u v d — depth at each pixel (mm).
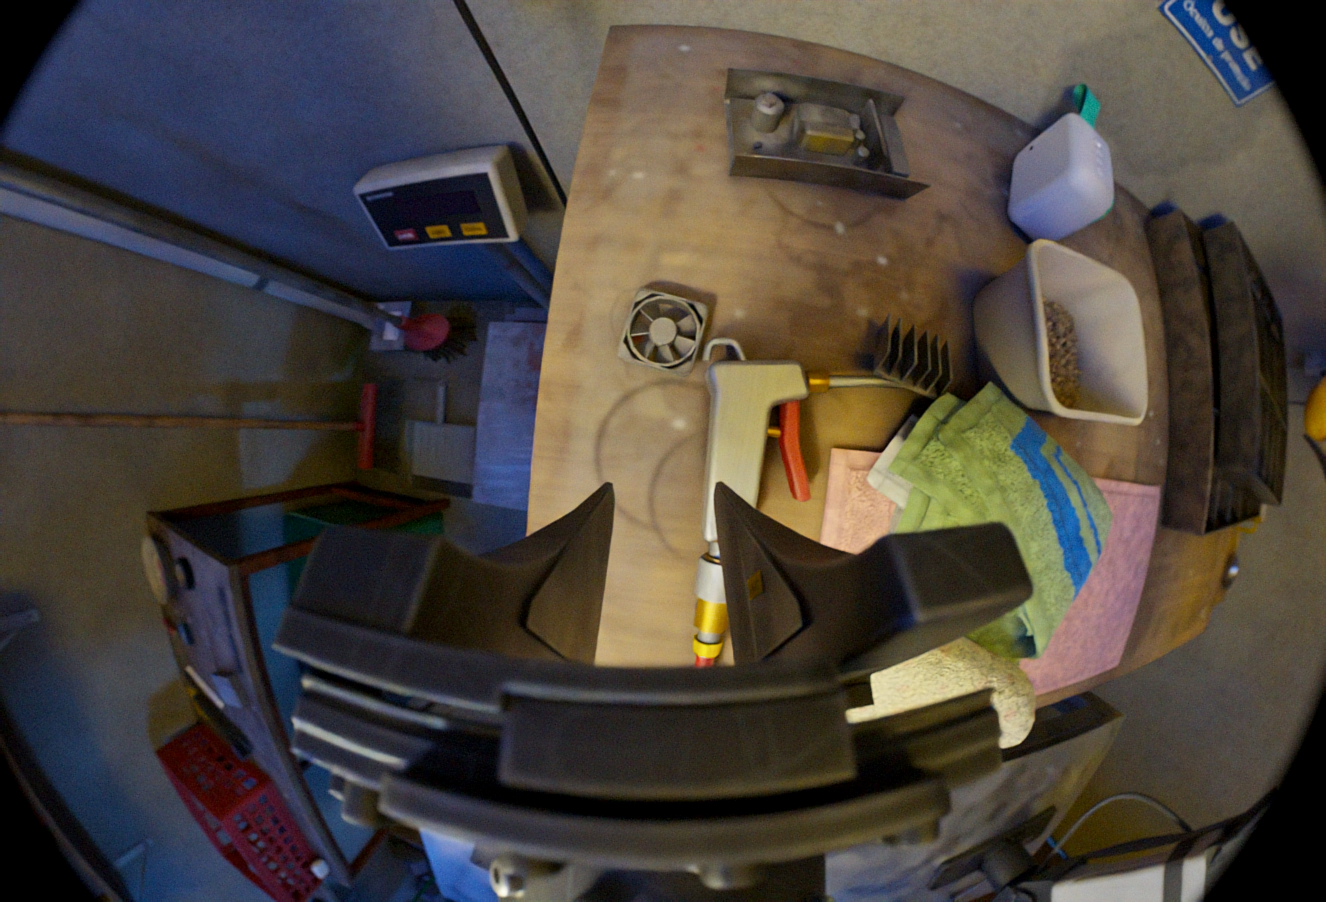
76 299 194
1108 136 147
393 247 466
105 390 297
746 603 98
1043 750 215
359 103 275
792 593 64
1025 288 150
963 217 206
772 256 216
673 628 224
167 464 466
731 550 118
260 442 747
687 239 219
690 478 222
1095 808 133
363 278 871
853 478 211
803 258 215
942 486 162
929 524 167
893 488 196
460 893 261
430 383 1113
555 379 225
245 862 286
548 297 863
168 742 307
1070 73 119
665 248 220
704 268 219
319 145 328
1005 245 203
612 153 221
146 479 409
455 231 443
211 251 325
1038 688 201
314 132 300
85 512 249
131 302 327
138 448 388
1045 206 159
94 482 276
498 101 315
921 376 183
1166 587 189
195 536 536
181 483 504
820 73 209
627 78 219
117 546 320
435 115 324
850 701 65
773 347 217
